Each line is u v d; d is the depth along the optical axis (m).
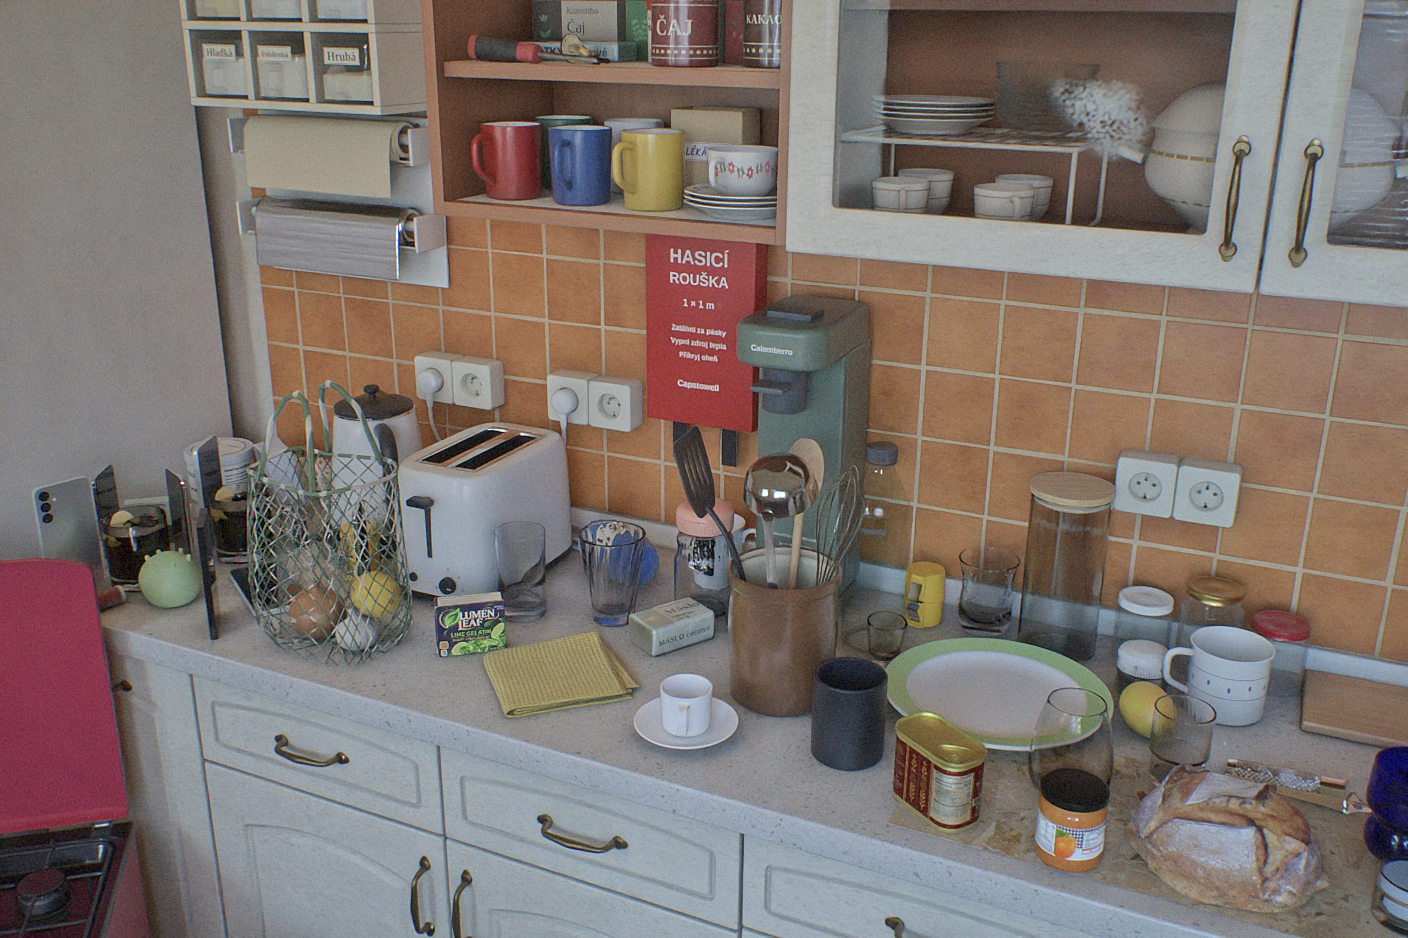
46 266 1.881
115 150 1.958
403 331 2.123
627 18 1.701
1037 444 1.720
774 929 1.414
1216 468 1.599
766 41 1.510
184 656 1.677
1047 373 1.686
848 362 1.677
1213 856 1.199
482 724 1.501
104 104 1.929
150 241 2.041
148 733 1.791
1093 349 1.652
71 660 1.692
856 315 1.673
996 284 1.680
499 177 1.670
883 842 1.297
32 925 1.616
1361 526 1.575
